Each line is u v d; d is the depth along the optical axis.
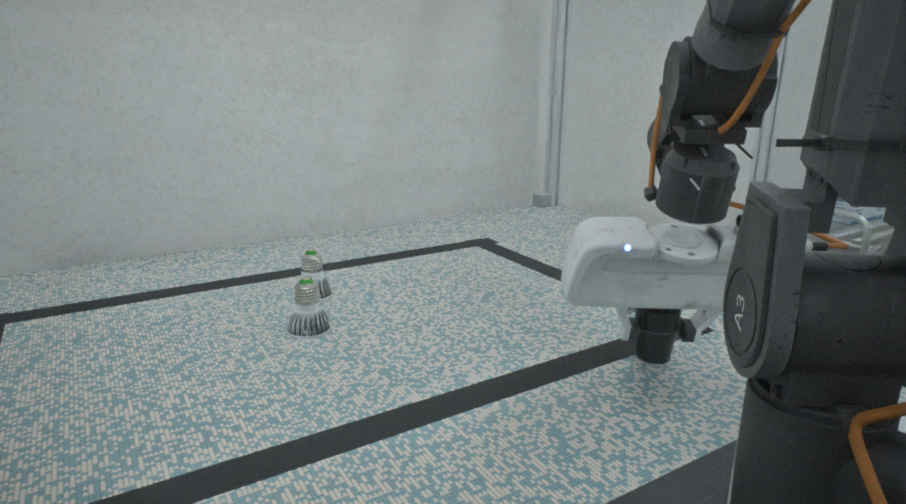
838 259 0.271
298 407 0.520
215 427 0.490
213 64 0.974
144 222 0.976
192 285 0.810
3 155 0.862
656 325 0.585
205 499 0.408
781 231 0.250
